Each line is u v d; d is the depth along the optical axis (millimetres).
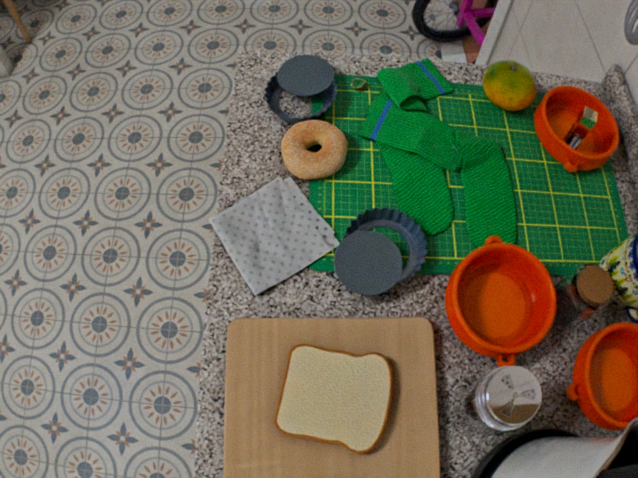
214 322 588
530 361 572
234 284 607
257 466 509
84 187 1680
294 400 526
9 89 1871
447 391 559
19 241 1595
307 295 603
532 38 1071
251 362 555
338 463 511
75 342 1464
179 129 1777
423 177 658
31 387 1400
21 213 1638
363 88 720
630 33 582
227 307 596
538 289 588
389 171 669
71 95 1848
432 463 511
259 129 696
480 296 598
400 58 755
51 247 1588
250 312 594
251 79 732
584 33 825
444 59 1937
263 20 2006
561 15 911
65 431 1351
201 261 1580
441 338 584
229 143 686
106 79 1878
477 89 731
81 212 1642
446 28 1929
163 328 1492
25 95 1854
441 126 694
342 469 509
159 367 1444
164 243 1602
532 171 675
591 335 565
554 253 626
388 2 2069
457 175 669
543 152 689
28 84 1879
